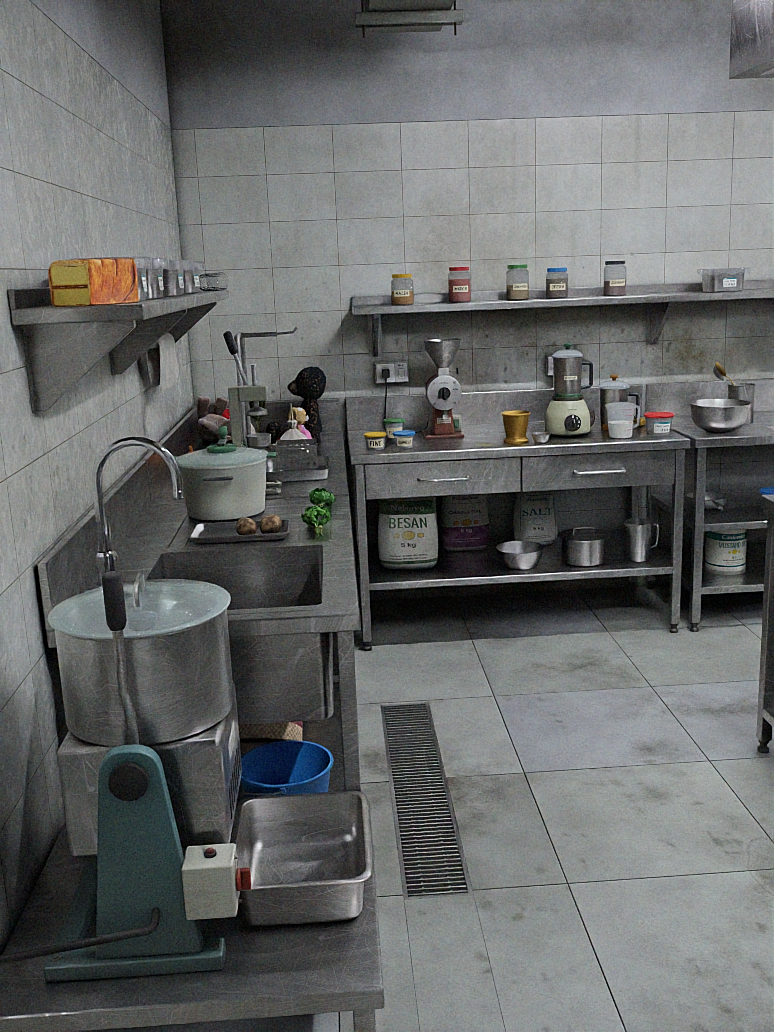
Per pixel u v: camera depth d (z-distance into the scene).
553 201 4.553
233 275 4.545
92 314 2.056
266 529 2.833
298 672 2.265
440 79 4.404
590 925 2.456
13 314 2.046
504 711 3.656
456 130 4.457
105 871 1.673
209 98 4.366
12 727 1.935
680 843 2.785
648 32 4.410
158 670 1.682
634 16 4.391
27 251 2.191
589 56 4.418
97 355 2.162
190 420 4.316
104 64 3.085
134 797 1.631
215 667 1.763
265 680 2.264
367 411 4.696
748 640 4.241
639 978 2.267
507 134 4.474
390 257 4.568
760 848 2.747
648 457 4.164
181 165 4.423
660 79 4.458
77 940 1.673
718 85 4.479
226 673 1.804
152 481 3.361
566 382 4.269
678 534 4.250
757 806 2.957
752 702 3.649
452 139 4.465
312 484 3.538
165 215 4.115
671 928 2.433
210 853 1.695
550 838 2.838
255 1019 2.189
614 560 4.411
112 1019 1.641
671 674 3.924
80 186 2.700
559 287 4.427
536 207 4.555
